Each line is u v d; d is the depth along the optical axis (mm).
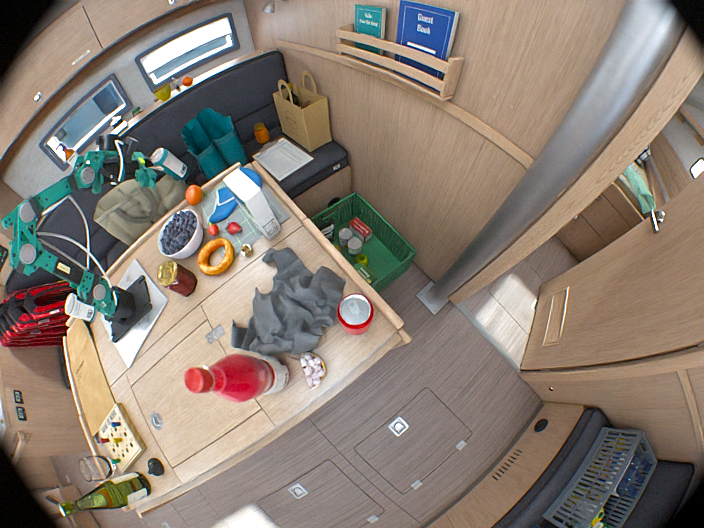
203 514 681
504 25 275
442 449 940
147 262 568
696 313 209
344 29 534
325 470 896
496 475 779
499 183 591
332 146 1123
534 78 319
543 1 174
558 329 926
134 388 410
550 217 497
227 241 562
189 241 520
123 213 636
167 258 574
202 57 928
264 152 1108
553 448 648
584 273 887
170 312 508
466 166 651
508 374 1091
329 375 468
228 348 482
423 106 616
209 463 359
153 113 694
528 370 1092
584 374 626
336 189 1298
